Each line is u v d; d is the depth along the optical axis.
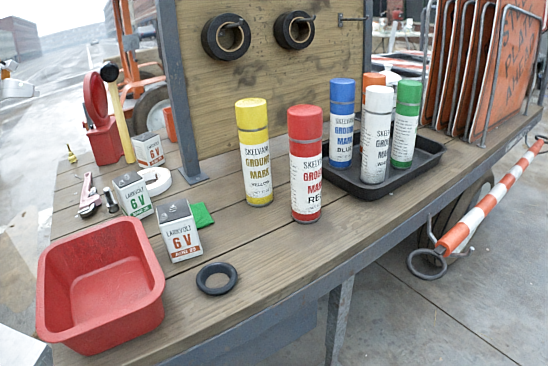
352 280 0.682
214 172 0.888
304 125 0.551
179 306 0.479
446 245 0.724
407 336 1.045
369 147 0.732
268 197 0.725
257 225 0.668
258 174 0.683
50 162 2.639
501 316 1.042
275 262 0.569
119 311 0.364
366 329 1.097
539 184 1.890
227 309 0.475
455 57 0.954
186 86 0.761
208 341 0.459
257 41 0.825
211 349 0.471
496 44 0.812
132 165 0.958
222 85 0.820
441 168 0.850
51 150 2.932
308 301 0.584
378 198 0.729
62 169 0.967
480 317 1.061
